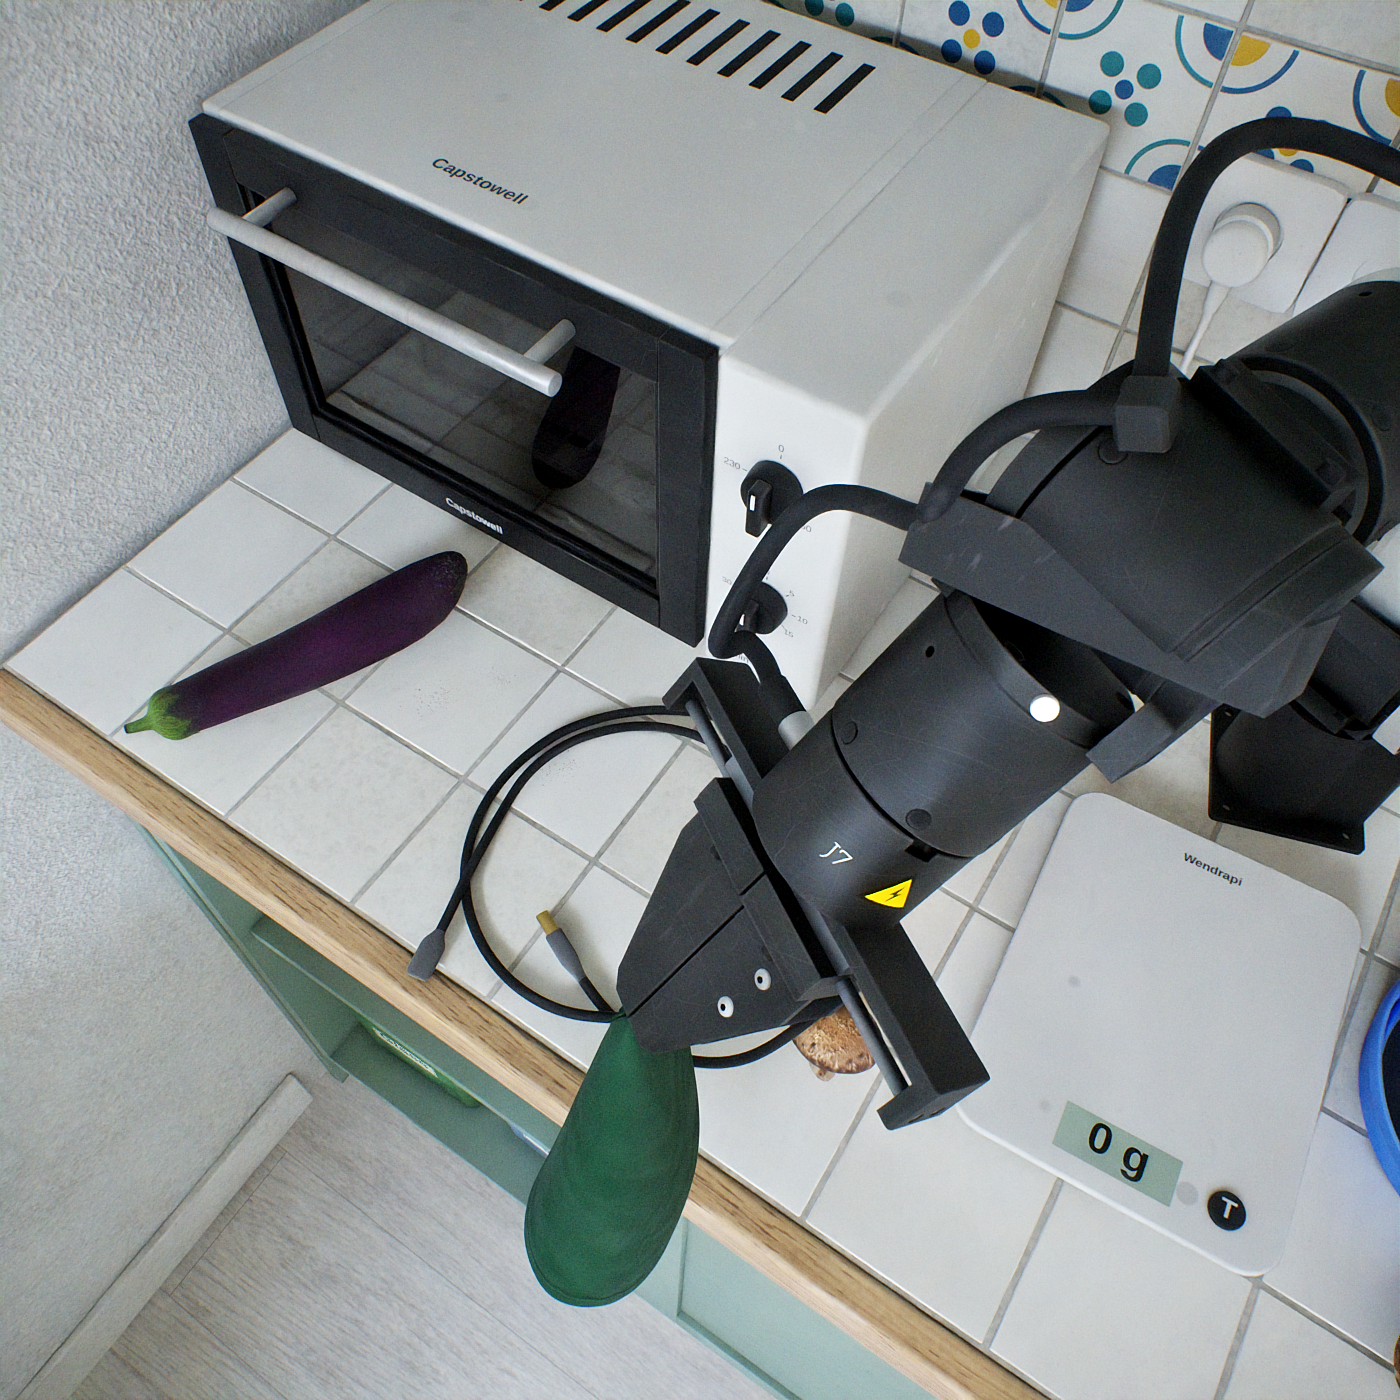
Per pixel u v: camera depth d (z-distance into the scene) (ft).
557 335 1.919
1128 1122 1.944
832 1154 1.962
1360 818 2.280
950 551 0.943
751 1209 1.909
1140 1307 1.844
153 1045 3.719
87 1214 3.850
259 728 2.400
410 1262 4.538
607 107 2.189
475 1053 2.087
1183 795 2.362
